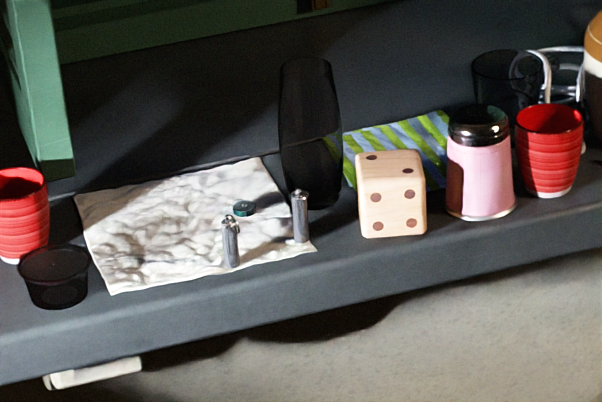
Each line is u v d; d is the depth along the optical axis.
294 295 1.770
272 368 2.161
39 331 1.702
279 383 2.176
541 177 1.826
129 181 1.949
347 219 1.839
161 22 2.234
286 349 2.153
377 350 2.197
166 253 1.802
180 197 1.904
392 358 2.211
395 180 1.764
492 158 1.786
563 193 1.847
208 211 1.870
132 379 2.106
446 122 1.990
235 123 2.049
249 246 1.805
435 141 1.965
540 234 1.826
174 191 1.915
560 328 2.270
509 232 1.812
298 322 2.138
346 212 1.851
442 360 2.237
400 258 1.787
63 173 1.846
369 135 1.989
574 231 1.837
